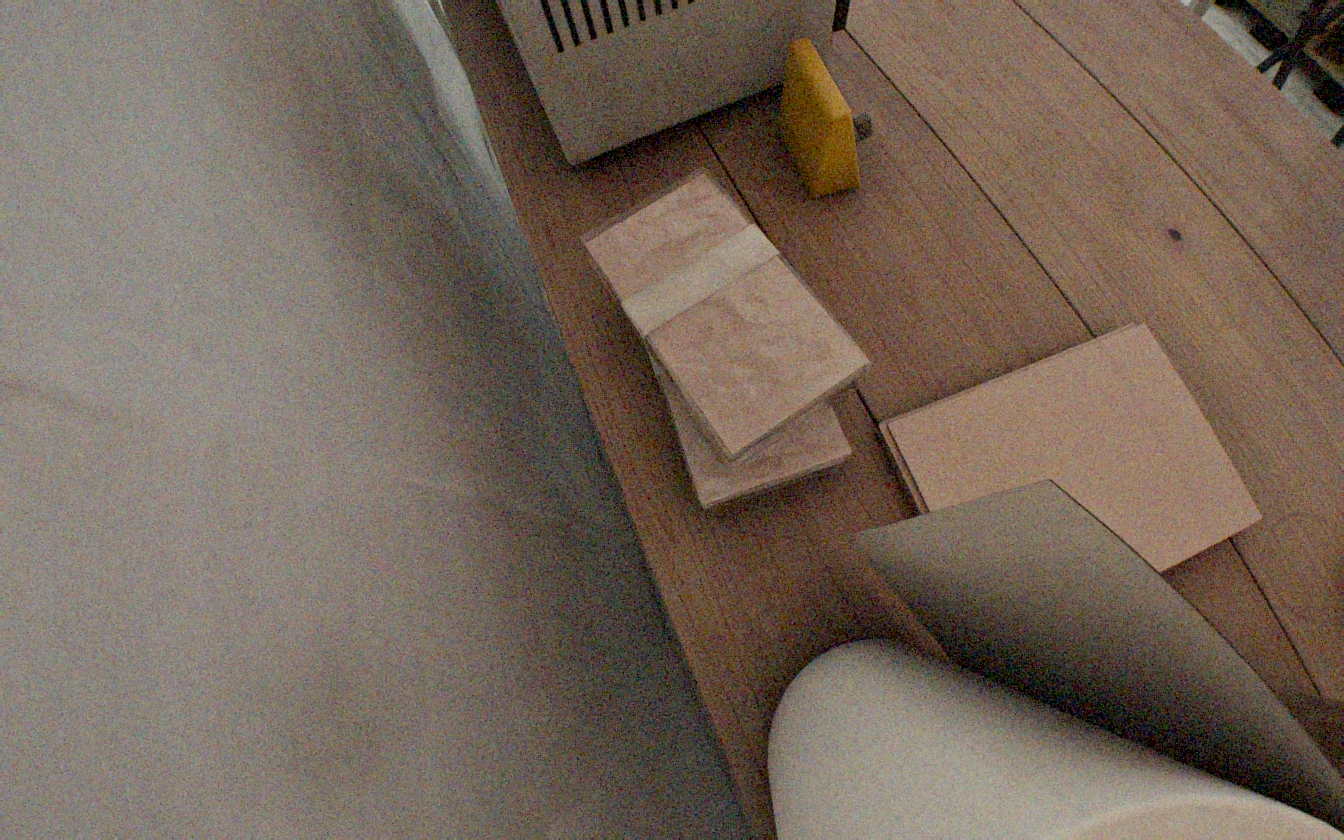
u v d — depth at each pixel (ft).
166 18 0.820
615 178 1.433
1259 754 0.303
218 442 0.565
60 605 0.362
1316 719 0.638
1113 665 0.419
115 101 0.647
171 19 0.832
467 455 1.222
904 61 1.479
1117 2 1.497
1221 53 1.396
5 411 0.365
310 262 0.989
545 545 1.497
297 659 0.563
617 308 1.297
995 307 1.198
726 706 0.989
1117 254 1.212
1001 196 1.296
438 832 0.644
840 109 1.088
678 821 1.532
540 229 1.401
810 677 0.869
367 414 0.893
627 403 1.213
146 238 0.592
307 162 1.156
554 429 2.441
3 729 0.297
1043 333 1.165
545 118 1.538
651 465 1.160
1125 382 1.057
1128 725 0.454
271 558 0.583
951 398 1.095
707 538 1.097
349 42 1.731
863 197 1.332
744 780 0.943
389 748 0.636
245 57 1.027
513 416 1.832
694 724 2.514
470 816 0.717
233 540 0.542
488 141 4.616
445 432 1.167
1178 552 0.940
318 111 1.273
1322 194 1.208
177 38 0.836
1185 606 0.296
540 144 1.505
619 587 2.287
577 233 1.384
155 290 0.570
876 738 0.509
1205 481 0.974
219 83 0.923
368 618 0.697
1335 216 1.183
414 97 2.368
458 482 1.106
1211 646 0.296
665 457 1.163
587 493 2.436
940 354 1.174
